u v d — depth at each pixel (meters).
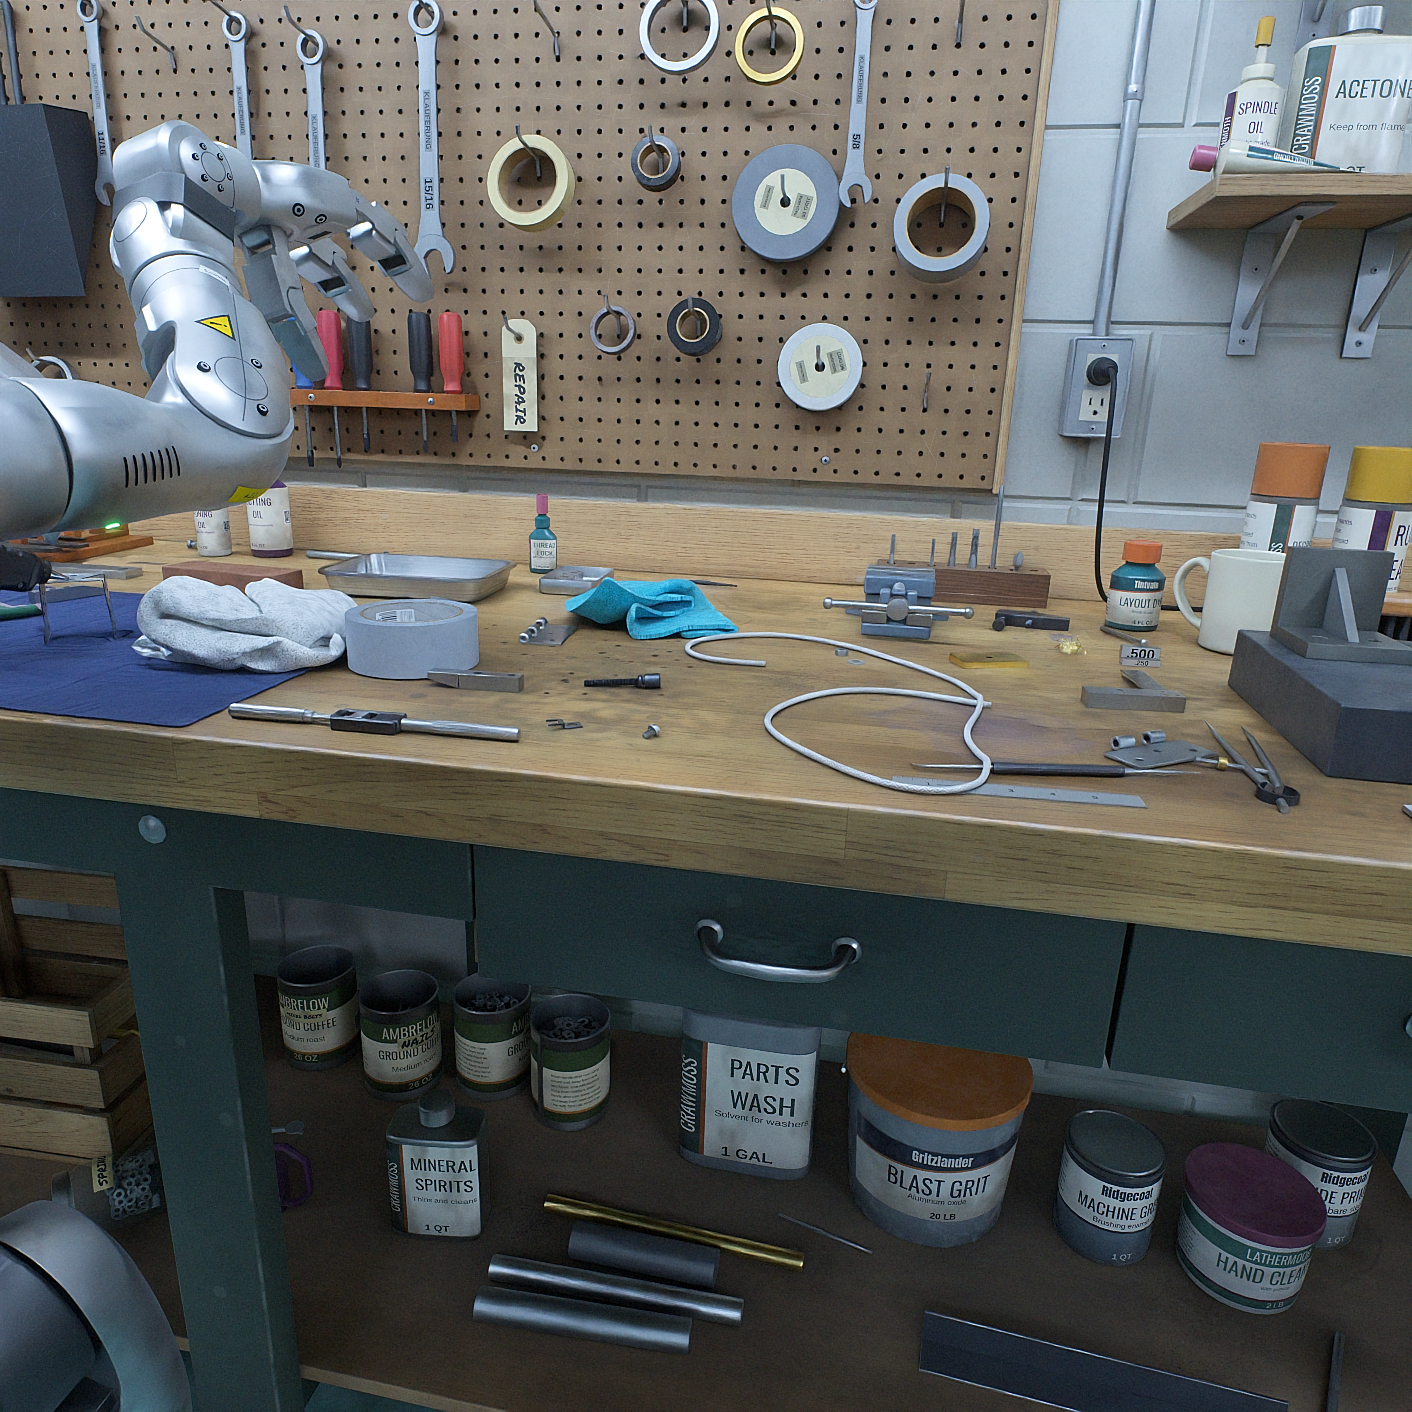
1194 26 1.071
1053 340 1.185
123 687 0.781
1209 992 0.644
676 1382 0.972
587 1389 0.962
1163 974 0.647
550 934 0.732
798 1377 0.980
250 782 0.687
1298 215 0.999
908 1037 0.697
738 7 1.128
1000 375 1.182
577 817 0.643
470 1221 1.113
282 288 0.657
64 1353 0.504
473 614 0.862
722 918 0.700
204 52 1.260
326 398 1.310
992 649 0.987
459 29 1.193
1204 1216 1.072
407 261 0.746
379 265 0.750
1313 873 0.560
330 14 1.217
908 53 1.108
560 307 1.262
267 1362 0.929
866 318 1.221
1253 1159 1.129
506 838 0.658
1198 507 1.208
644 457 1.295
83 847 0.798
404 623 0.822
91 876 1.451
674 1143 1.279
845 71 1.125
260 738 0.685
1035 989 0.668
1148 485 1.209
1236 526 1.202
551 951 0.736
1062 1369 0.985
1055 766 0.659
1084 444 1.214
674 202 1.200
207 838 0.770
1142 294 1.153
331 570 1.152
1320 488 1.042
